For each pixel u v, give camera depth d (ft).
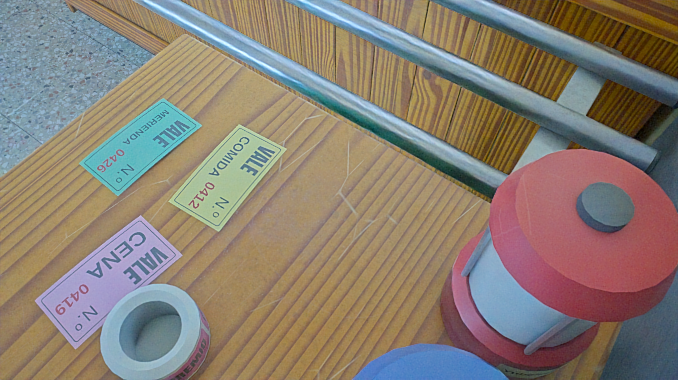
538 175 0.751
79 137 1.373
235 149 1.347
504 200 0.762
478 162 1.654
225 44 1.978
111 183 1.293
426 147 1.695
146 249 1.193
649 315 1.195
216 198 1.266
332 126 1.396
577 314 0.696
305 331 1.095
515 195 0.738
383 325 1.102
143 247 1.195
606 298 0.668
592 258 0.676
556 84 2.563
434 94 3.163
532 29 2.009
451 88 3.035
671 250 0.688
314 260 1.183
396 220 1.240
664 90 1.853
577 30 2.287
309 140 1.370
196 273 1.165
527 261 0.705
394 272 1.168
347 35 3.257
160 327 1.095
